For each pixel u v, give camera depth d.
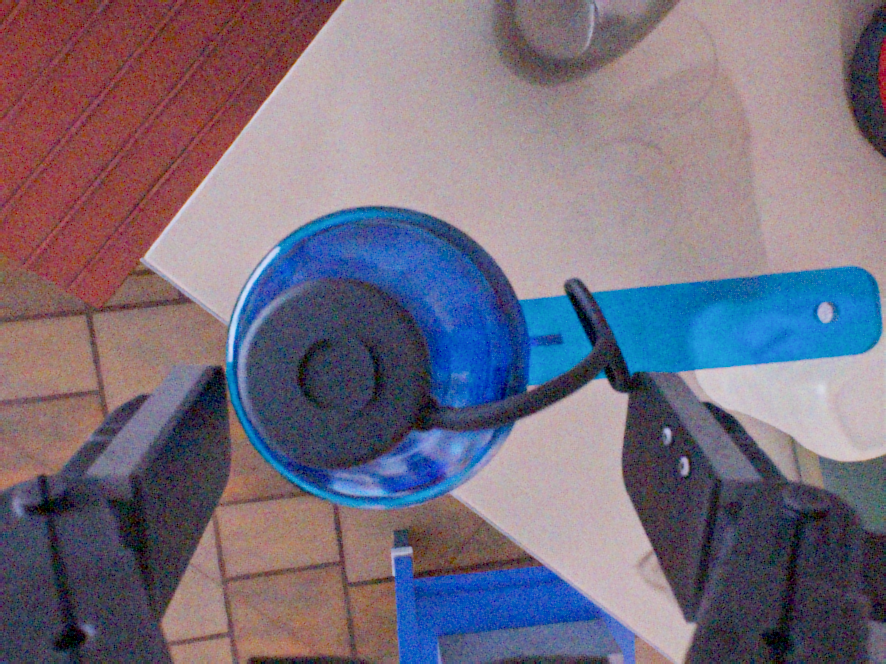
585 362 0.091
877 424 0.272
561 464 0.415
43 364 1.247
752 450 0.108
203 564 1.314
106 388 1.262
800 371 0.282
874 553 0.086
